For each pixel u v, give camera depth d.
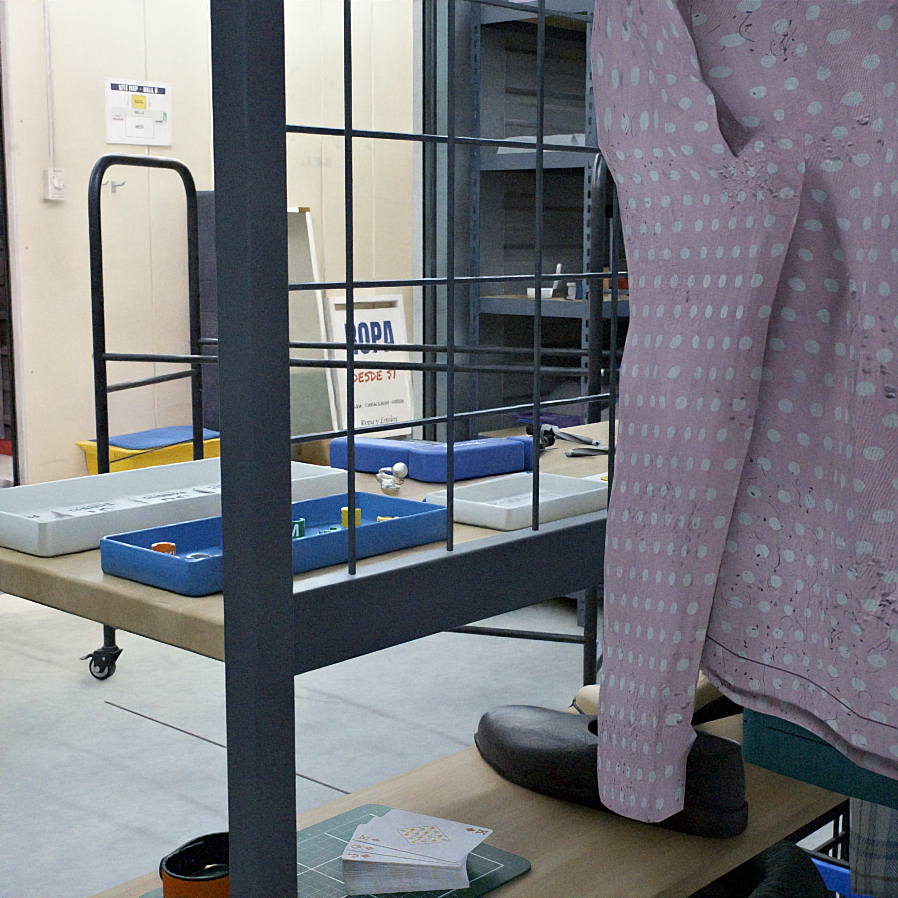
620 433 0.738
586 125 3.798
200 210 5.607
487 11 3.982
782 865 1.433
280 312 0.672
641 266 0.713
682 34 0.686
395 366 3.162
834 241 0.678
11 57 5.084
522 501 0.974
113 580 0.777
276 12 0.651
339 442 1.128
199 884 0.986
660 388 0.711
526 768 1.214
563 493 1.015
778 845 1.464
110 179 5.437
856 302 0.662
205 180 5.767
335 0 6.178
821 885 1.443
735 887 1.472
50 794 2.801
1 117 5.160
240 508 0.678
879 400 0.653
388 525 0.838
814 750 0.803
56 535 0.829
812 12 0.668
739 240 0.675
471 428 4.193
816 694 0.710
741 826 1.121
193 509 0.901
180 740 3.099
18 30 5.093
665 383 0.709
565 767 1.184
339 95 6.252
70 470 5.441
